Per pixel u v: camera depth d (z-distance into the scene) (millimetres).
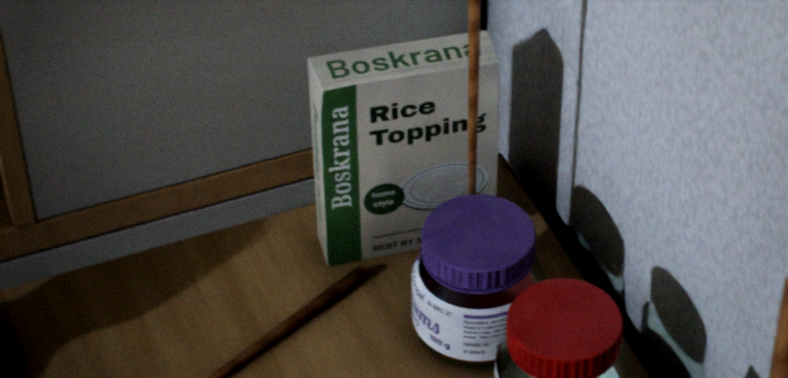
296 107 1151
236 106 1130
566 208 1136
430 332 1031
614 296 1099
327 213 1072
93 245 1148
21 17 1025
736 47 872
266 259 1101
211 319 1062
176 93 1104
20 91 1055
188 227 1173
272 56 1119
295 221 1127
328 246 1088
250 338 1052
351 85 1016
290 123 1157
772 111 855
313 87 1031
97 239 1147
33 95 1060
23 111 1064
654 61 962
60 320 1057
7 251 1122
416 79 1027
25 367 1029
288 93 1142
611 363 947
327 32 1126
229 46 1100
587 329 942
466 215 1028
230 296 1076
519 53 1144
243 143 1151
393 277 1093
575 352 930
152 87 1094
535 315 949
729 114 897
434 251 1005
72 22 1042
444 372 1038
